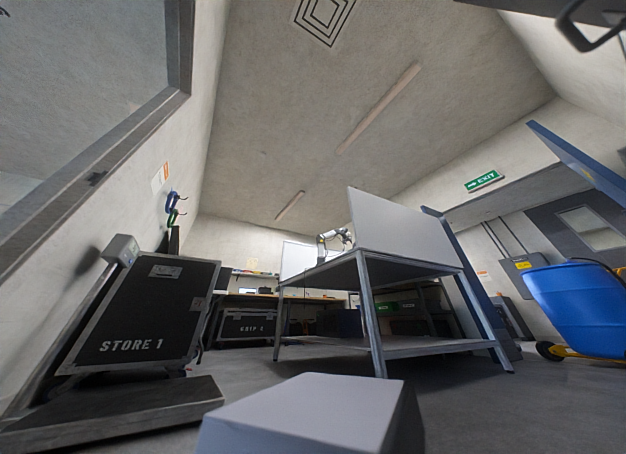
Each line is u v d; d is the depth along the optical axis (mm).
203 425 383
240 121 2267
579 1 352
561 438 550
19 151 2627
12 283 530
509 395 875
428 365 1503
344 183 3288
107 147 819
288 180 3206
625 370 1294
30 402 809
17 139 2459
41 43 1626
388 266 1568
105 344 959
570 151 1239
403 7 1459
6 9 1450
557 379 1109
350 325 1729
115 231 1008
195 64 1180
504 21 1531
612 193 1328
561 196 3674
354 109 2152
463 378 1147
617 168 1575
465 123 2315
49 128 2326
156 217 1567
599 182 1329
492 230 4363
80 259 809
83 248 802
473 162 2567
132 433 569
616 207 2048
